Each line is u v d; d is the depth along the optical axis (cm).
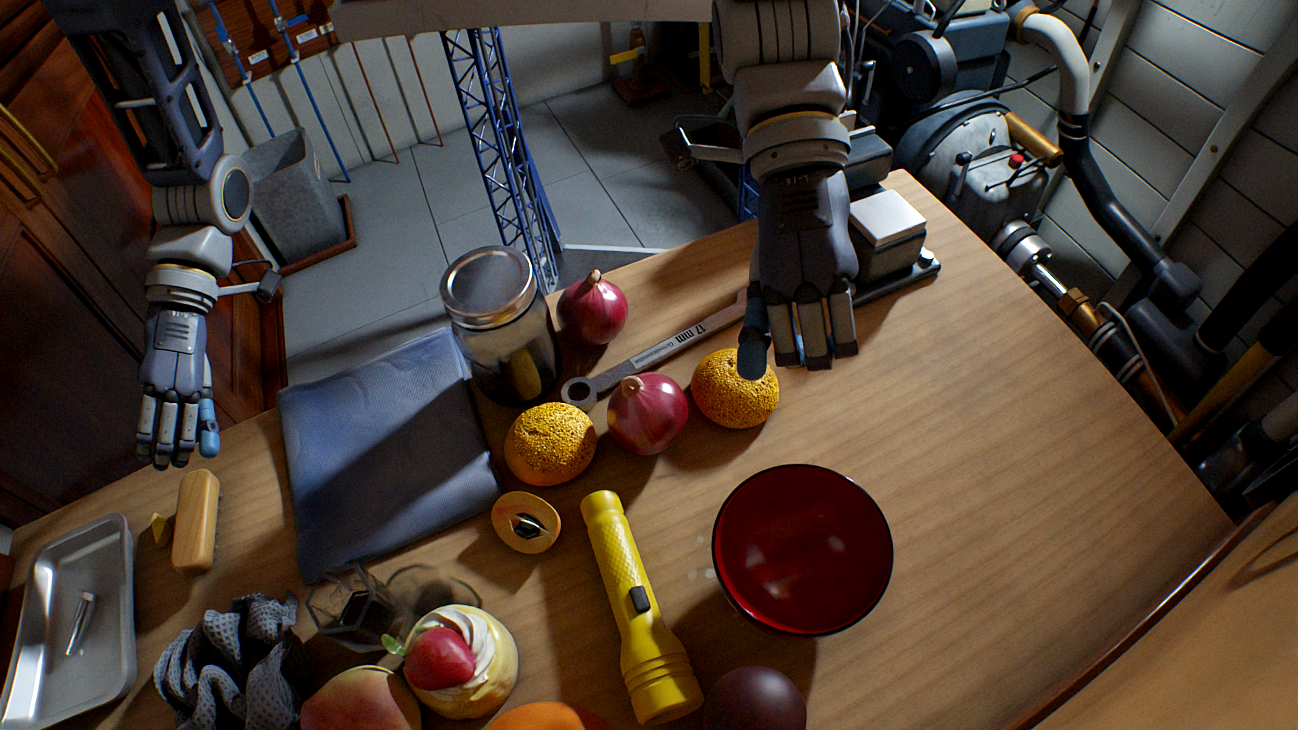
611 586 43.6
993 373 54.7
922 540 46.5
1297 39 85.7
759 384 51.8
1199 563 37.9
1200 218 117.3
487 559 48.3
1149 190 127.8
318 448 54.4
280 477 53.7
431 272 197.5
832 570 44.2
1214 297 119.0
